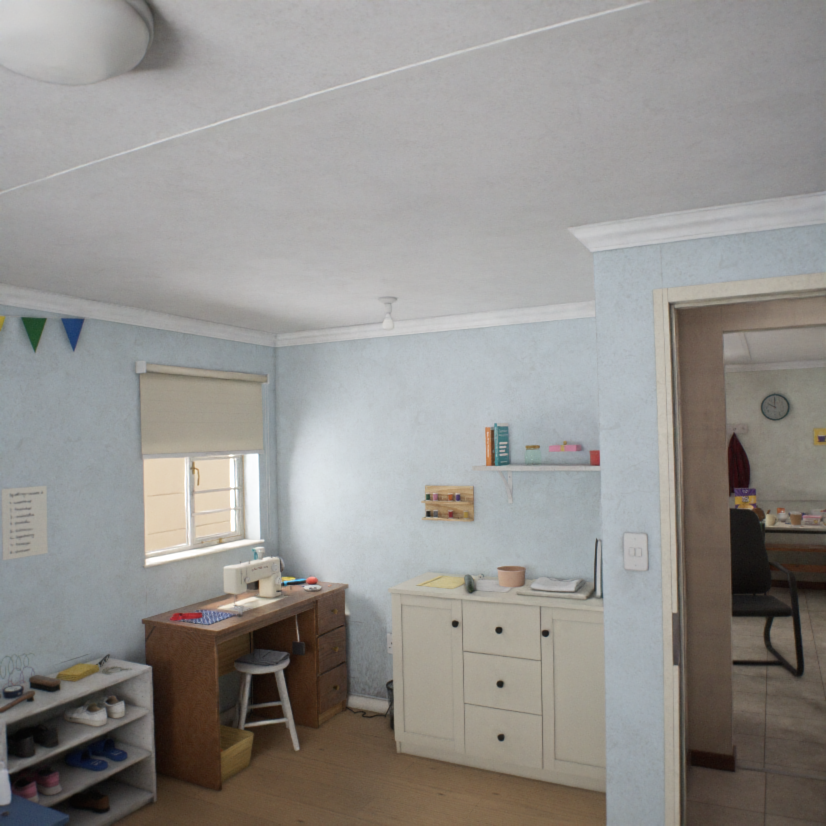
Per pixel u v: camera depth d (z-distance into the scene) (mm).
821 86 1331
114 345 3418
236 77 1274
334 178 1802
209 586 3939
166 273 2775
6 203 1895
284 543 4483
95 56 1031
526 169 1767
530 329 3764
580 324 3641
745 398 7232
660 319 2200
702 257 2149
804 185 1895
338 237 2342
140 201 1926
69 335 3166
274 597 3868
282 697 3668
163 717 3364
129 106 1369
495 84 1326
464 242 2438
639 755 2205
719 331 3332
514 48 1198
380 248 2493
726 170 1784
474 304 3613
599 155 1681
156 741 3385
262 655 3769
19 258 2470
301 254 2547
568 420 3661
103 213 2016
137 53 1082
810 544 6925
